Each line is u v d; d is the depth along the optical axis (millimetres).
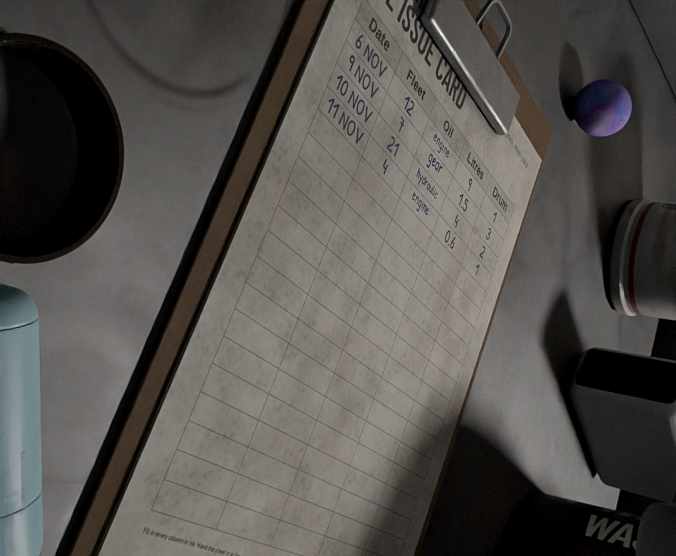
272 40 307
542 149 499
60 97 241
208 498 305
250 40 298
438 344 426
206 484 303
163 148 273
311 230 332
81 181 244
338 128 338
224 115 293
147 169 269
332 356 355
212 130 289
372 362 380
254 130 302
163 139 273
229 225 298
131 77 259
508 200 469
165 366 282
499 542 531
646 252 600
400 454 410
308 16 317
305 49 318
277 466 335
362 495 388
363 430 381
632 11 597
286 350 330
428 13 370
